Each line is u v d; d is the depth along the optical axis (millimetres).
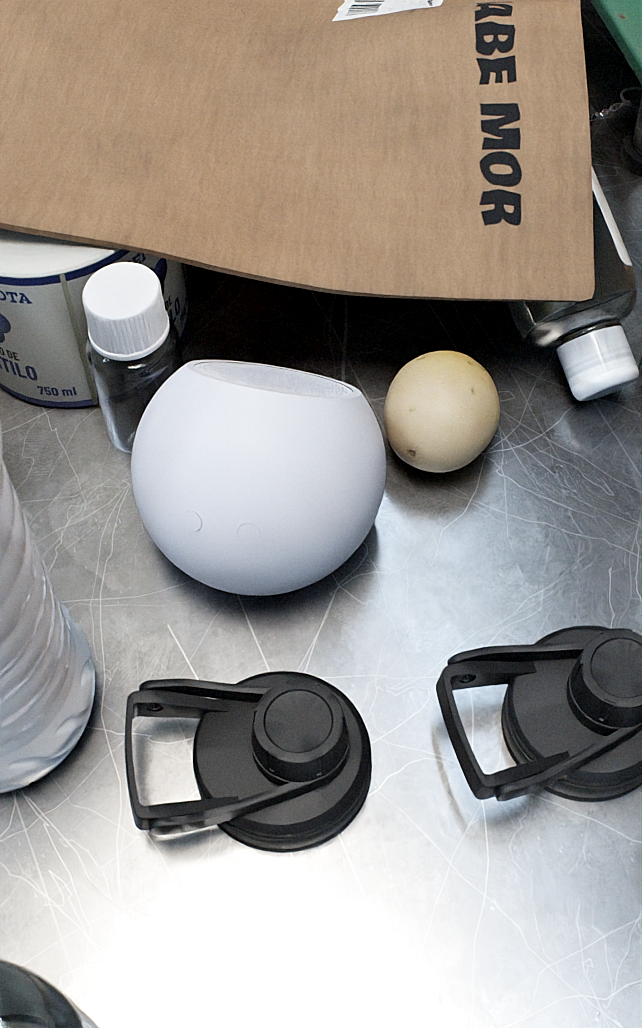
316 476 476
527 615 530
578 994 458
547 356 593
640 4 611
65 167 518
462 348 595
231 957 464
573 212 530
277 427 471
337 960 464
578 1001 457
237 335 597
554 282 530
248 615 529
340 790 472
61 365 549
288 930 469
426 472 562
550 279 530
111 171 518
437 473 562
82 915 470
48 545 544
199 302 607
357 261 526
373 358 591
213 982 459
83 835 485
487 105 532
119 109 540
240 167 532
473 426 531
